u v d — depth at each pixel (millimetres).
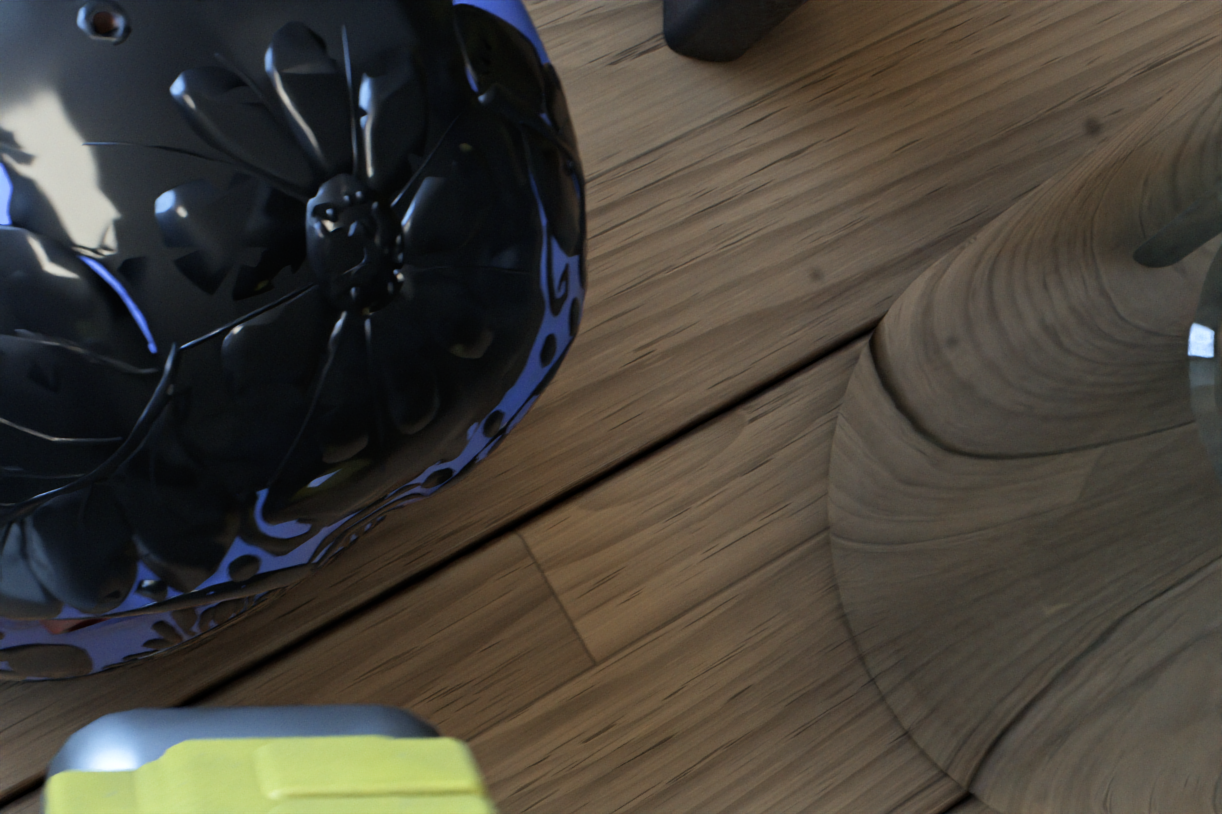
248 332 240
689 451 379
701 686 376
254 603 303
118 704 335
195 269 236
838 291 394
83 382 234
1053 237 416
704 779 375
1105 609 412
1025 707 403
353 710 132
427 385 256
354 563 352
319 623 350
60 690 332
